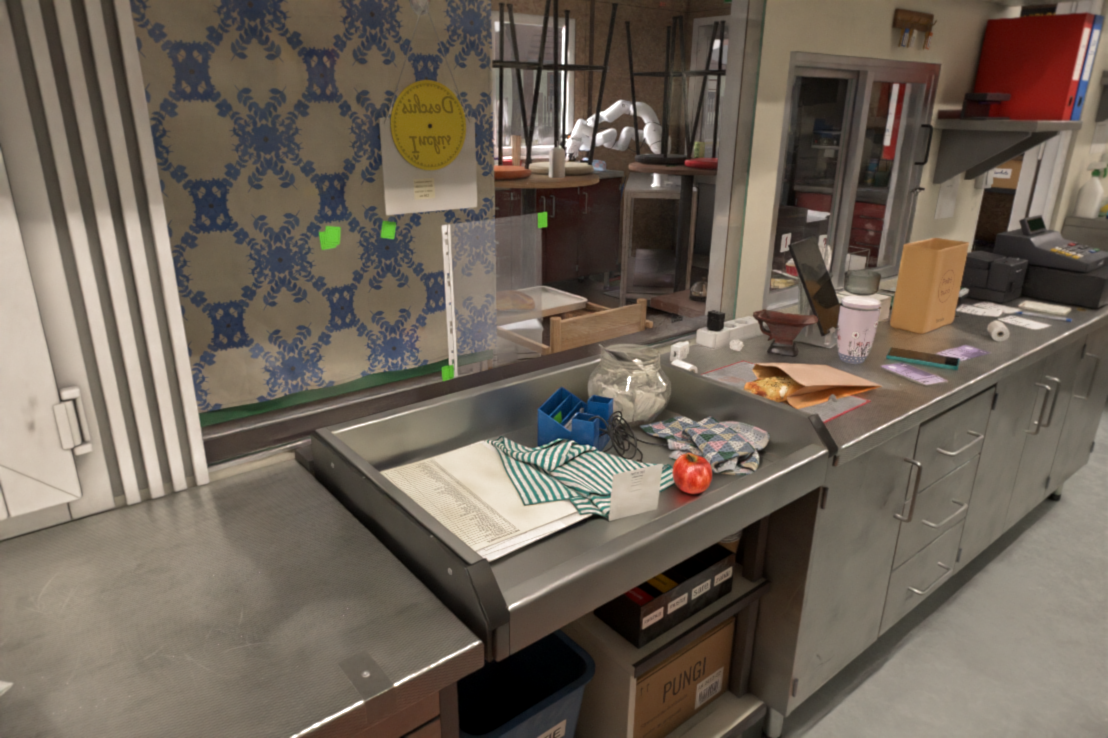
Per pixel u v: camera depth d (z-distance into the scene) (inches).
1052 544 95.38
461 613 35.74
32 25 35.45
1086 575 89.12
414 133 49.35
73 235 38.81
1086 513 102.75
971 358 70.08
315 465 48.81
